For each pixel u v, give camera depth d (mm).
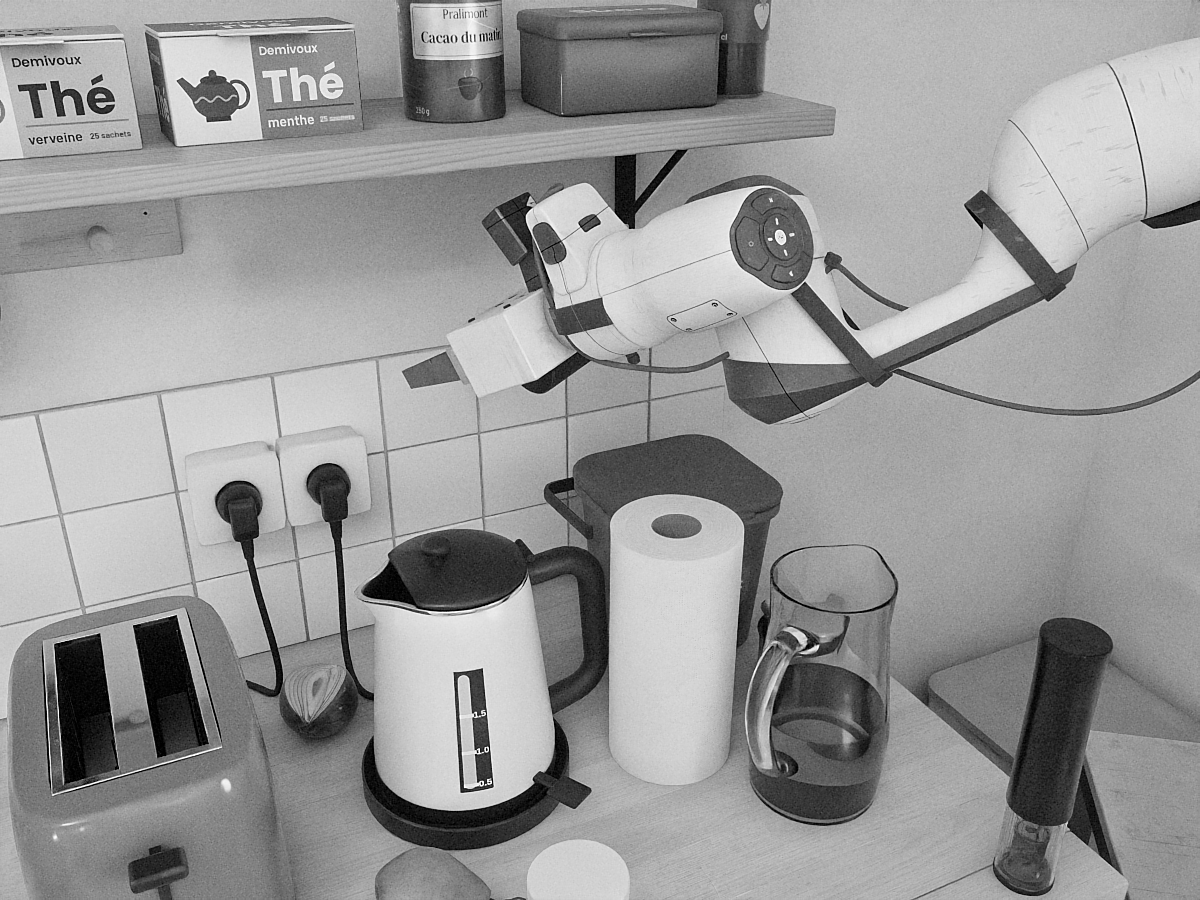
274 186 765
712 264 725
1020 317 1455
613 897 730
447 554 893
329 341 1056
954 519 1557
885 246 1308
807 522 1432
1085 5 1297
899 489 1483
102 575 1040
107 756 832
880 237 1299
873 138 1239
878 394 1398
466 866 891
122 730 751
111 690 789
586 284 798
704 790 969
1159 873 1015
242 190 757
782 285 732
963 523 1569
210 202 960
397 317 1077
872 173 1258
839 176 1240
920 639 1629
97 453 993
